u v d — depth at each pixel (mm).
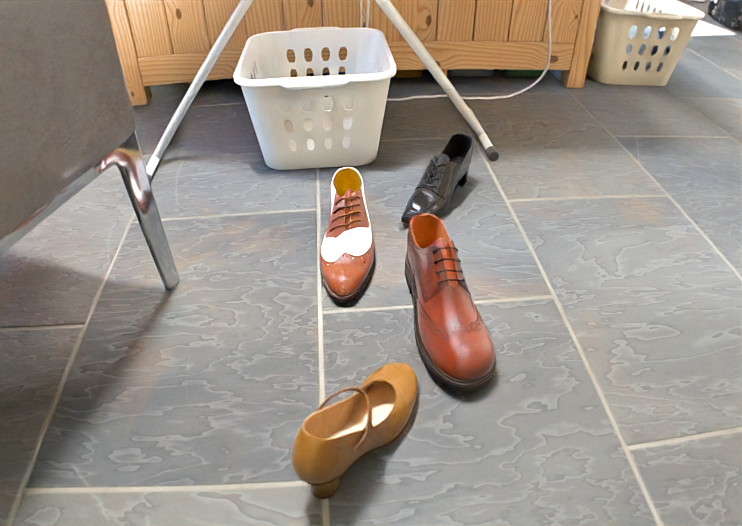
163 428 683
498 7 1451
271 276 924
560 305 870
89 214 1080
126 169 722
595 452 655
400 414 662
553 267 944
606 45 1582
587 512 593
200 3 1365
